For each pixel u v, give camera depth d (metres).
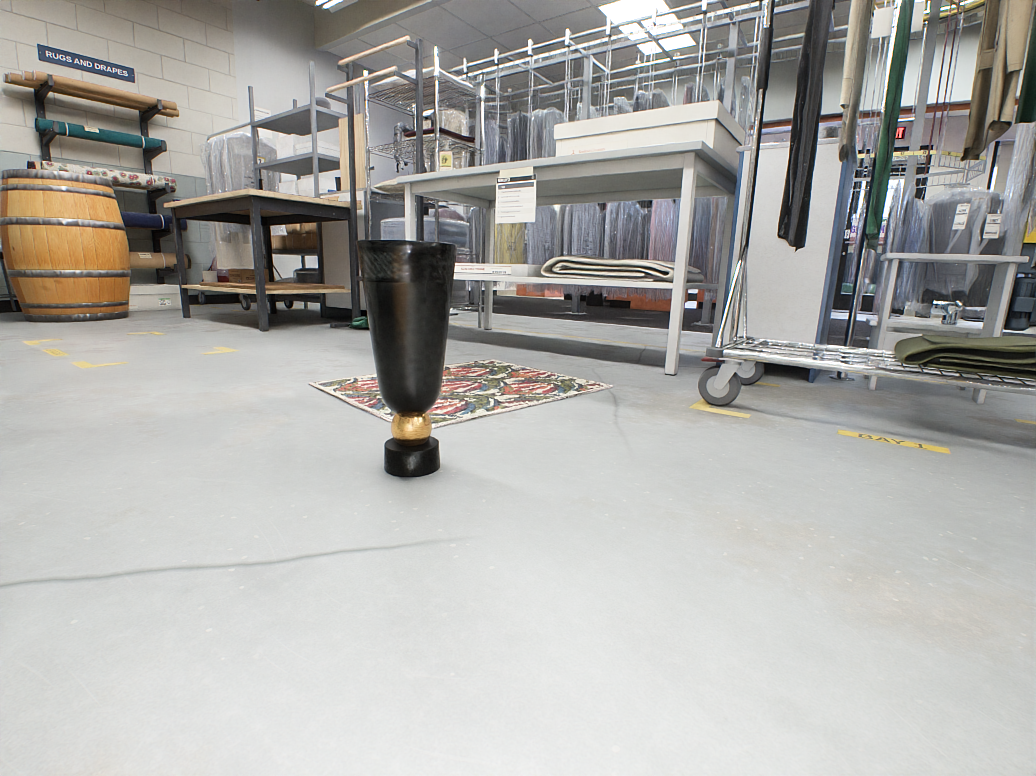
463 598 0.576
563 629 0.530
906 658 0.494
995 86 1.029
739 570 0.648
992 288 1.673
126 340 2.424
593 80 6.098
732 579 0.628
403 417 0.910
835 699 0.443
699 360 2.356
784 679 0.467
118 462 0.925
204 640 0.491
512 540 0.707
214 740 0.384
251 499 0.801
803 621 0.550
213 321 3.365
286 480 0.878
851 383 1.928
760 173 1.887
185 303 3.499
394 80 2.988
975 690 0.451
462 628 0.527
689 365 2.208
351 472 0.925
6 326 2.849
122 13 3.928
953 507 0.847
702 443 1.155
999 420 1.441
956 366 1.247
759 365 1.777
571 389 1.646
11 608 0.516
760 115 1.468
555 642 0.511
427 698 0.436
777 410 1.477
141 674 0.443
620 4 4.315
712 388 1.497
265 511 0.763
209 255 4.830
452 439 1.128
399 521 0.750
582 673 0.471
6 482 0.817
